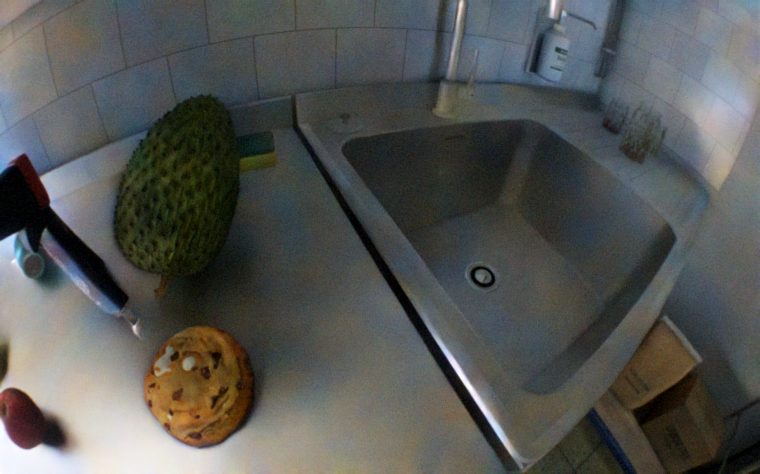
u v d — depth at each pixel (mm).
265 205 369
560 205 691
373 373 227
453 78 562
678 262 332
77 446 122
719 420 376
